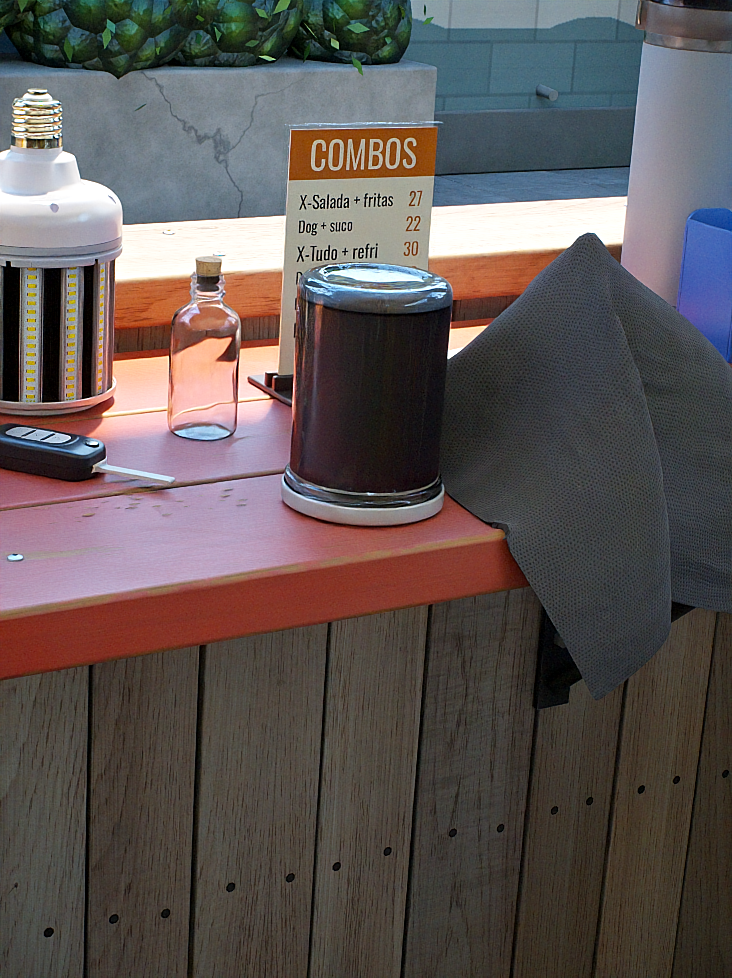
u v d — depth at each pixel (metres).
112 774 1.456
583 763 1.705
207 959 1.551
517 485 1.079
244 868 1.544
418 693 1.587
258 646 1.489
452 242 1.494
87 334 1.197
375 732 1.575
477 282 1.474
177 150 6.409
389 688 1.570
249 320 1.403
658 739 1.743
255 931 1.568
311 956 1.610
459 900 1.676
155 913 1.513
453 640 1.589
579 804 1.717
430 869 1.649
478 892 1.685
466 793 1.645
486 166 7.872
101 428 1.177
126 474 1.082
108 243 1.177
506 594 1.605
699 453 1.117
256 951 1.574
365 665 1.550
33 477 1.086
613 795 1.739
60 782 1.432
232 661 1.481
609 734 1.711
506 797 1.670
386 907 1.636
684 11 1.414
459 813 1.647
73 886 1.464
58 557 0.976
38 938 1.461
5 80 6.037
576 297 1.090
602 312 1.079
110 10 6.104
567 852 1.726
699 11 1.410
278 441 1.174
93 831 1.462
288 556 0.996
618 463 1.063
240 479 1.106
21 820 1.424
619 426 1.067
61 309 1.171
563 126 8.012
